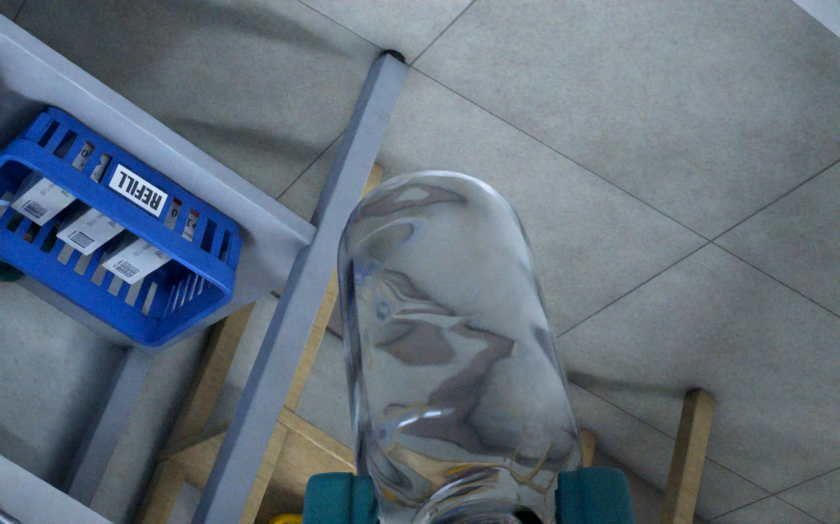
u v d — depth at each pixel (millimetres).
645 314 2195
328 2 1951
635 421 2408
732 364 2209
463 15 1882
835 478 2330
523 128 1995
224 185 1764
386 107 1921
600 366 2330
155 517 2059
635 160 1964
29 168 1879
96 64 2221
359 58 2009
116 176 1752
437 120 2044
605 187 2023
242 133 2218
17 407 2071
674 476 2206
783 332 2114
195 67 2144
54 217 1916
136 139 1759
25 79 1750
